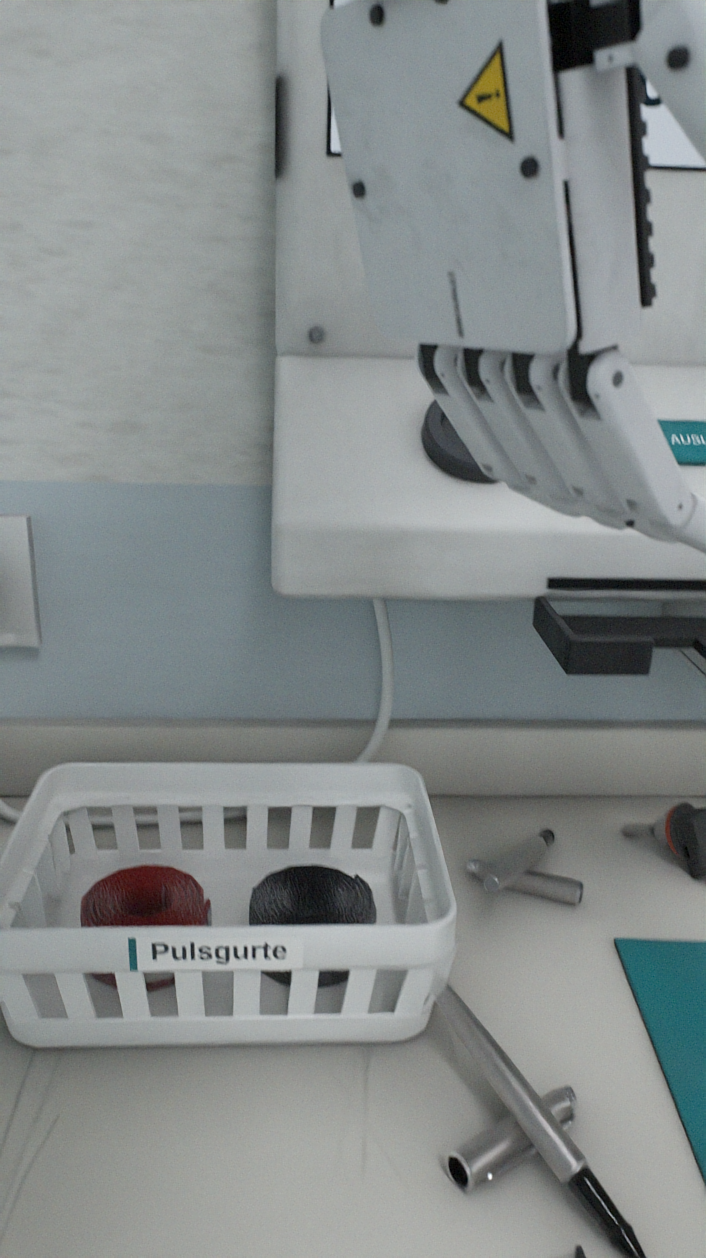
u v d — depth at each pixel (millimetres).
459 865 551
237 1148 368
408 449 439
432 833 454
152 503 562
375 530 417
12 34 476
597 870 550
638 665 386
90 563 573
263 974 456
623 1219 334
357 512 419
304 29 418
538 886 520
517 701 620
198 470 557
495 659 609
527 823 596
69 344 529
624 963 471
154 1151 366
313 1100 391
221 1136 373
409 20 213
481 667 611
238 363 537
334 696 612
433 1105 390
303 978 398
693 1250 335
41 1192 348
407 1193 352
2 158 495
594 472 261
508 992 454
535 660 611
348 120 246
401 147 233
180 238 513
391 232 251
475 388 270
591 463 259
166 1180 354
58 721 597
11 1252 327
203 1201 347
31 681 597
